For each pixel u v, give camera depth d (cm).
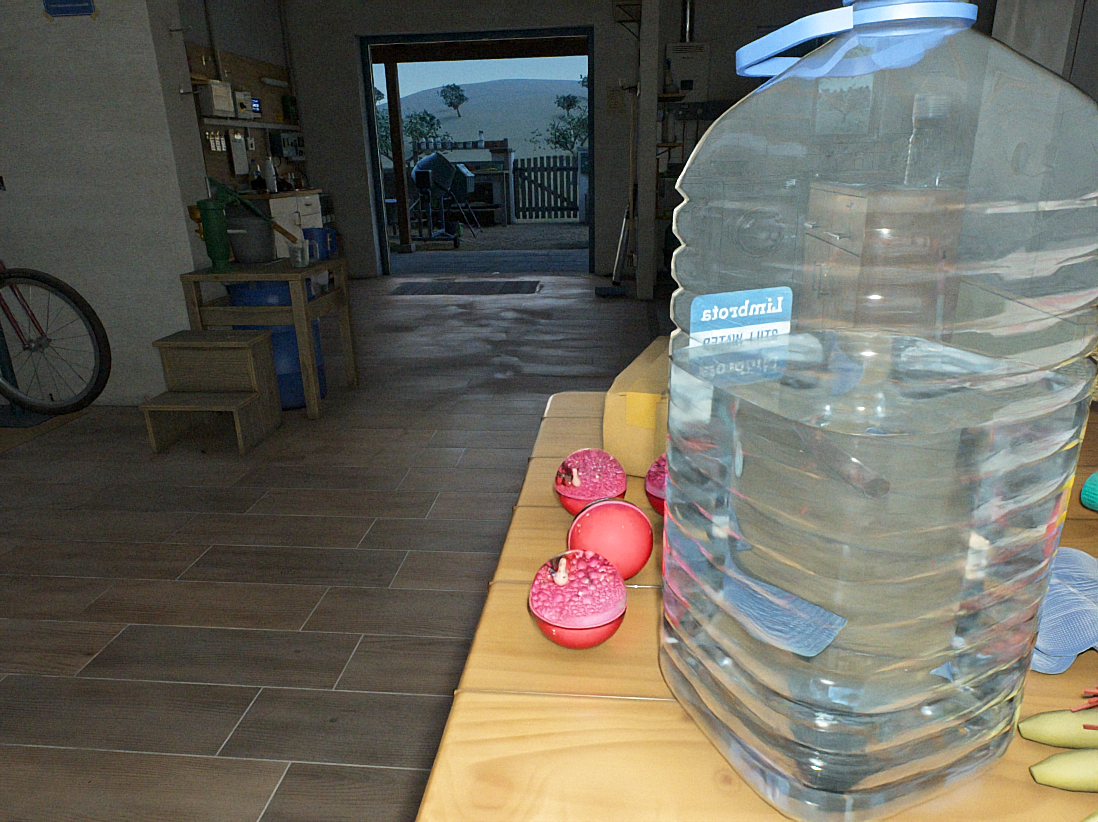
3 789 135.0
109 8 290.5
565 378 375.0
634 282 648.9
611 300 571.7
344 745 143.2
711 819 36.1
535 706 43.8
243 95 556.2
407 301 588.7
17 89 304.5
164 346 289.4
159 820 127.8
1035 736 39.7
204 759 140.7
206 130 522.7
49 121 307.5
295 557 211.7
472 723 42.6
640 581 56.3
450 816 36.6
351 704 153.9
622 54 626.7
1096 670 45.6
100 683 162.1
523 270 733.3
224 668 165.9
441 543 217.3
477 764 39.7
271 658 168.8
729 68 622.1
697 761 39.6
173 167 308.7
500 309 548.7
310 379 318.5
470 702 44.3
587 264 762.7
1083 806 36.3
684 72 606.2
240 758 140.8
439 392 357.7
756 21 608.7
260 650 171.7
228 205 532.4
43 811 130.2
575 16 620.8
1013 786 37.5
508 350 432.0
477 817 36.5
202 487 259.2
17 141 311.6
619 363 399.3
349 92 658.8
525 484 73.7
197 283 312.6
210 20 524.6
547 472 76.1
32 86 303.5
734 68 621.7
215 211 303.6
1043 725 39.6
